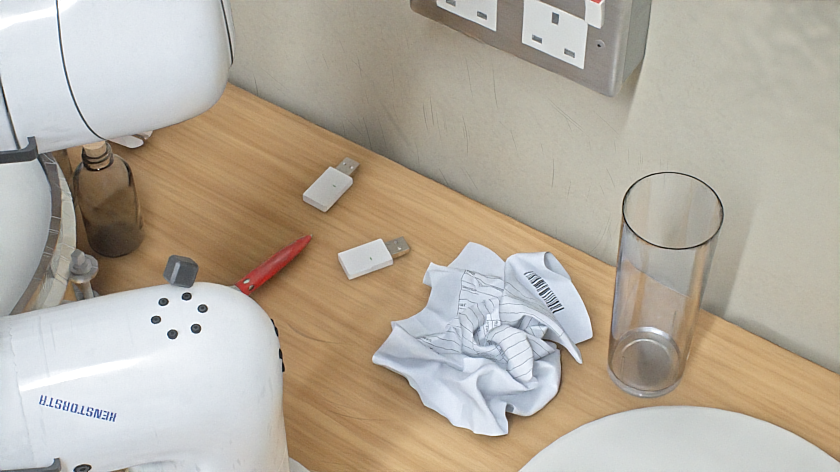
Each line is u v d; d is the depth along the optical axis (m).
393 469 1.018
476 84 1.102
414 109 1.160
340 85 1.191
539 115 1.086
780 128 0.969
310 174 1.172
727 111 0.984
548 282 1.067
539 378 1.047
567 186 1.121
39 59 0.575
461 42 1.080
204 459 0.754
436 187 1.163
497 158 1.144
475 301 1.077
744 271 1.077
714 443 1.001
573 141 1.085
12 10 0.573
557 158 1.107
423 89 1.138
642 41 0.973
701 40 0.956
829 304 1.052
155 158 1.183
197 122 1.205
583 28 0.942
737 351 1.071
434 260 1.122
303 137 1.195
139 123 0.604
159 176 1.172
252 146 1.190
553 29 0.957
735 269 1.081
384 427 1.037
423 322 1.085
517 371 1.022
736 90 0.968
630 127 1.043
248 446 0.758
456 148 1.164
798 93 0.941
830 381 1.056
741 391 1.052
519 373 1.022
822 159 0.967
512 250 1.127
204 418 0.732
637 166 1.066
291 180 1.169
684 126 1.014
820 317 1.066
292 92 1.232
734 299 1.103
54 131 0.593
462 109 1.129
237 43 1.229
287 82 1.227
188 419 0.729
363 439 1.032
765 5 0.910
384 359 1.055
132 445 0.729
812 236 1.017
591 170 1.095
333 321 1.090
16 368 0.714
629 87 1.018
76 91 0.583
